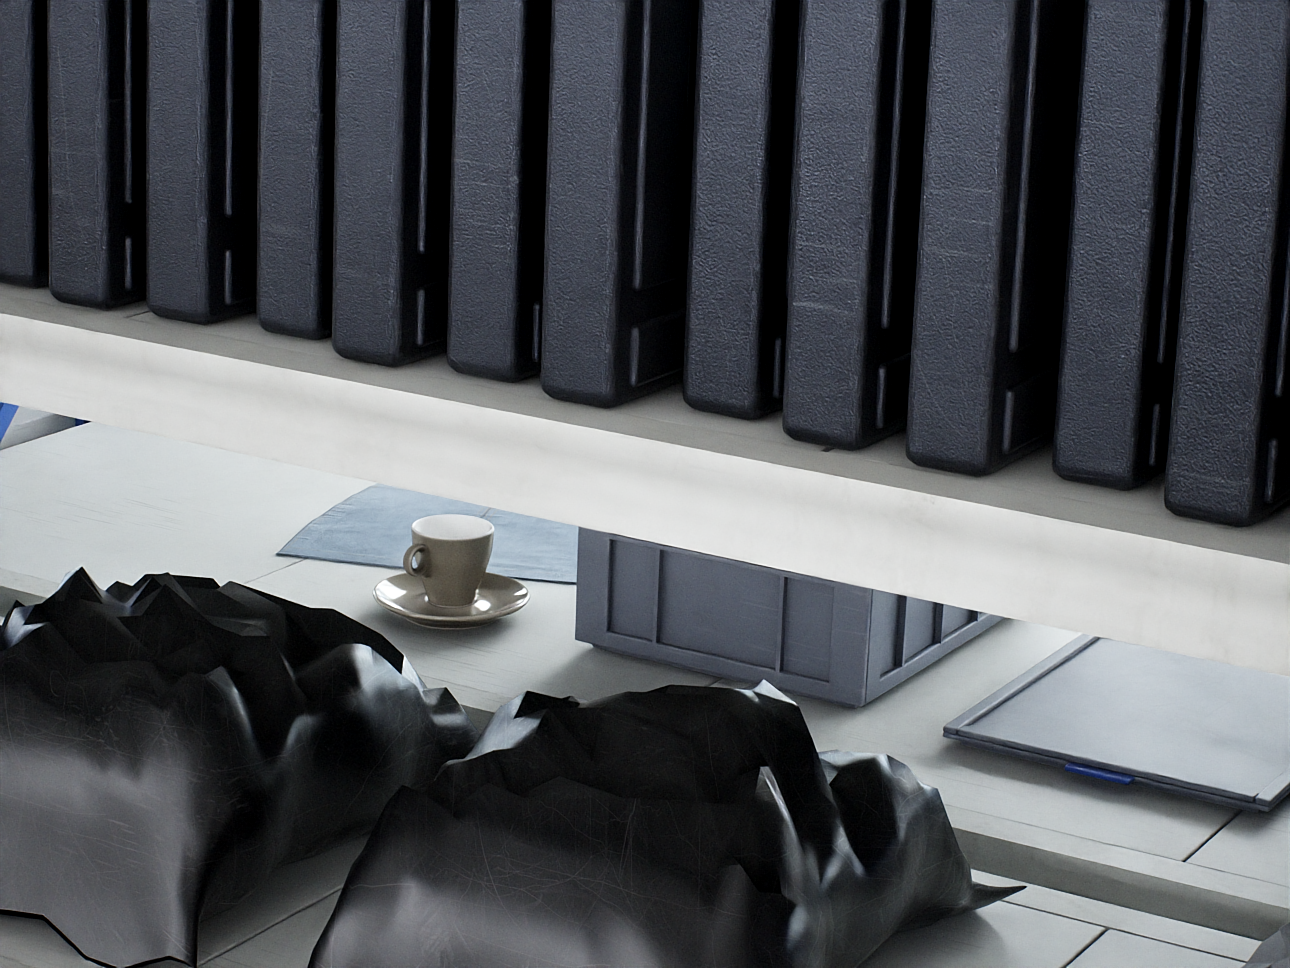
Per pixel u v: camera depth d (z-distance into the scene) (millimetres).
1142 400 1666
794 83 1759
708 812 2017
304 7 1884
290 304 1940
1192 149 1592
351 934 2068
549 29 1817
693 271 1788
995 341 1674
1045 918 2321
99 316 1991
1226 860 2439
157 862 2165
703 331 1793
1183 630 1607
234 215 1965
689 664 2811
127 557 3086
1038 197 1676
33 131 2024
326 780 2282
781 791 2090
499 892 2032
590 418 1792
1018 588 1653
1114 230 1646
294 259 1930
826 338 1726
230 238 1972
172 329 1964
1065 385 1681
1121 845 2463
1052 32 1655
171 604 2352
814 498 1705
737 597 2777
